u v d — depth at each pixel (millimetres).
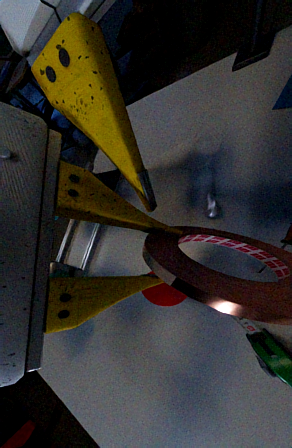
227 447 230
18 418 1899
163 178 377
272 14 1166
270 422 211
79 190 68
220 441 235
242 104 309
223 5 1414
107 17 2602
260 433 215
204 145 334
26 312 54
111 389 347
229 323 256
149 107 447
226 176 300
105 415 343
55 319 61
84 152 2211
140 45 1971
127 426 313
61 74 57
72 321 64
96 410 358
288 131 261
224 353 252
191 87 382
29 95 4223
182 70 1530
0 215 51
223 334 257
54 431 1554
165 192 366
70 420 1474
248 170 282
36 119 60
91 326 412
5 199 52
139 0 1764
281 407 209
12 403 1889
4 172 52
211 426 244
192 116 365
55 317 61
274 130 272
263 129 281
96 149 2066
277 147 265
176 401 275
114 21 2448
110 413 338
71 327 64
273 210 252
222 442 234
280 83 280
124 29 1791
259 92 296
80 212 71
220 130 323
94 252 458
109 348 370
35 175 57
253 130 290
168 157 377
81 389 391
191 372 271
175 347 293
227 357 249
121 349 352
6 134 53
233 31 1312
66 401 410
